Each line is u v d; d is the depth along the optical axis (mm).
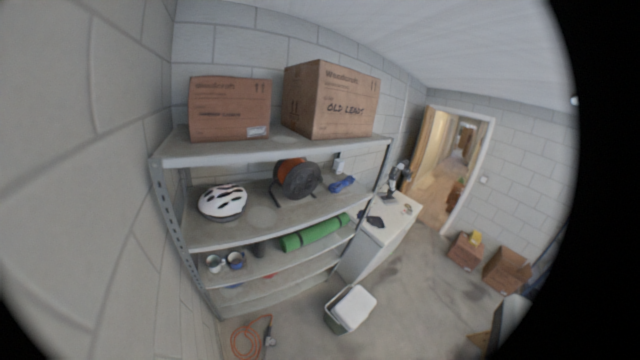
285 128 803
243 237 569
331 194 893
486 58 421
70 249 84
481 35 304
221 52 734
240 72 804
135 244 247
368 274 1251
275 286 898
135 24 267
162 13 428
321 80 549
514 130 639
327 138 643
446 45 564
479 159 1107
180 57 665
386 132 1552
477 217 1017
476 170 1139
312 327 801
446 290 710
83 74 138
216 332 678
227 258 786
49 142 86
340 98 604
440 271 960
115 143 241
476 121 4122
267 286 895
